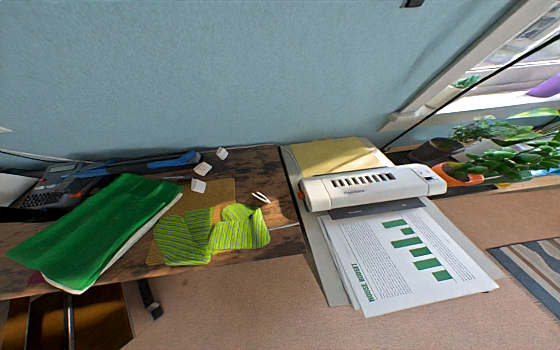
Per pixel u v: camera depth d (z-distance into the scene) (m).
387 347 0.568
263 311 0.652
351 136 0.463
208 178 0.341
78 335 0.531
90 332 0.534
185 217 0.273
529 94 0.387
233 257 0.230
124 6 0.140
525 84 0.405
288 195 0.300
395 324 0.607
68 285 0.193
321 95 0.281
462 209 0.919
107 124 0.279
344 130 0.421
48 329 0.545
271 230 0.255
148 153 0.398
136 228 0.242
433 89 0.294
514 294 0.651
